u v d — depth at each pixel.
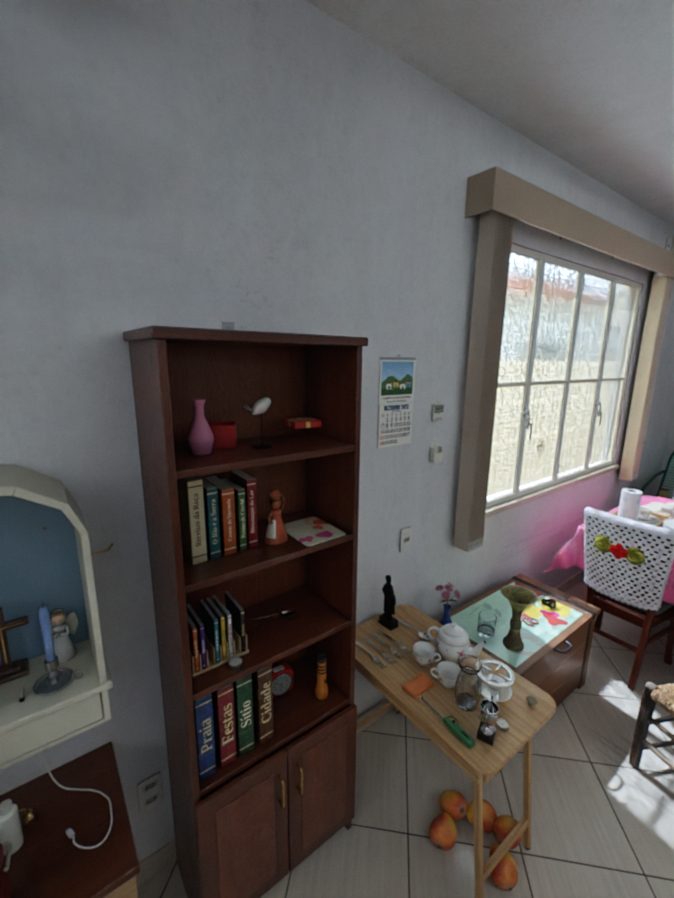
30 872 0.973
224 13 1.125
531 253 2.213
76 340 1.055
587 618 2.162
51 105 0.948
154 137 1.078
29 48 0.911
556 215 2.020
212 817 1.181
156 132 1.079
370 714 2.060
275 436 1.402
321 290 1.461
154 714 1.371
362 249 1.535
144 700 1.341
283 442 1.304
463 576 2.370
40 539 1.076
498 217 1.779
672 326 3.701
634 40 1.394
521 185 1.812
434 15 1.296
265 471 1.430
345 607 1.435
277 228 1.322
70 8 0.940
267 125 1.245
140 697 1.331
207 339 0.934
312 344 1.123
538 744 1.985
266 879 1.356
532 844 1.581
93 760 1.235
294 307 1.409
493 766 1.231
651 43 1.407
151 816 1.434
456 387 2.018
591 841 1.595
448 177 1.731
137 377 1.074
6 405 0.995
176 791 1.350
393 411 1.780
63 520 1.100
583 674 2.310
